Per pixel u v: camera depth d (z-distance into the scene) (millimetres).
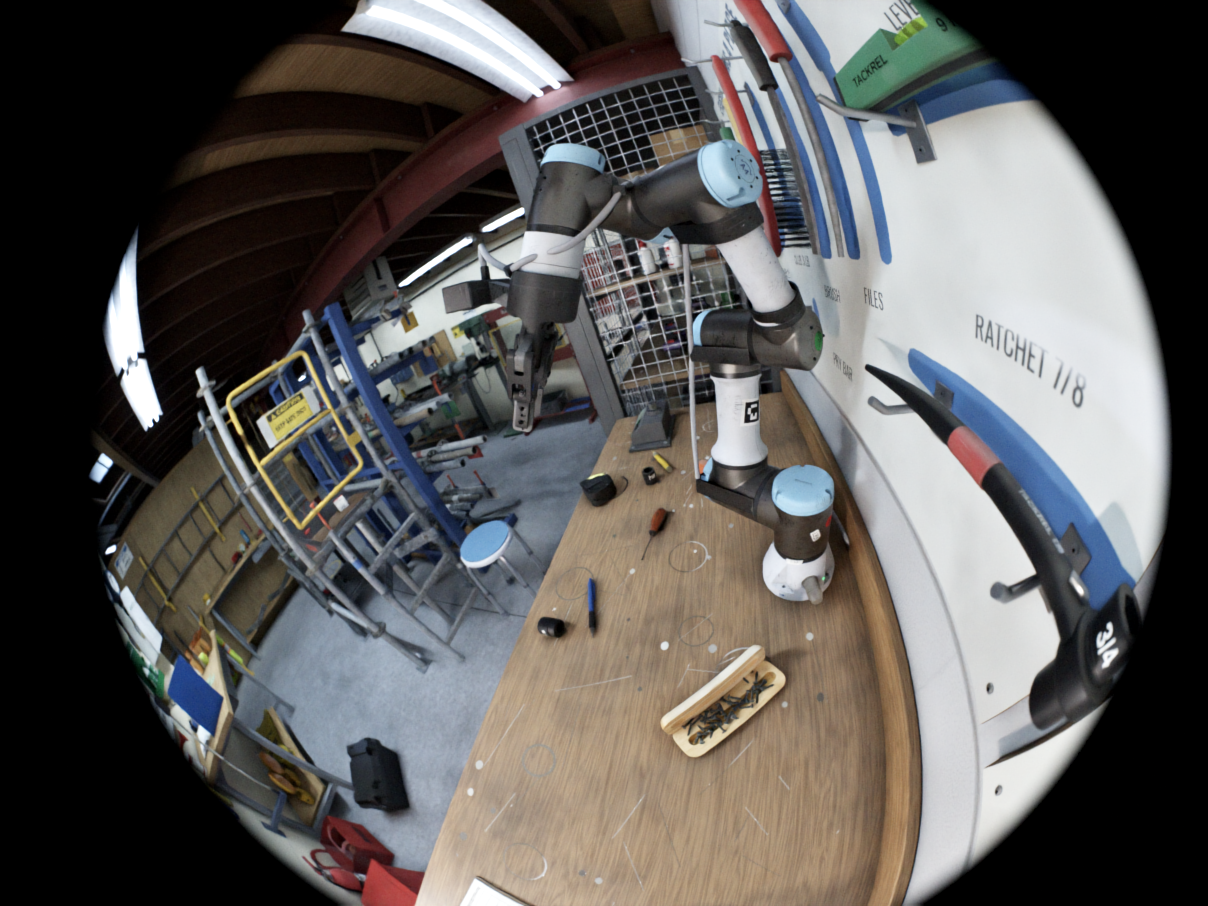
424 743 1023
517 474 3185
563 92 776
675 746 334
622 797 278
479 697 1271
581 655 505
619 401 1287
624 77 716
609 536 750
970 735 91
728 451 483
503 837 219
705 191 212
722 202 218
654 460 963
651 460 967
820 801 195
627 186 257
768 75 171
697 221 251
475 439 1925
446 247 2760
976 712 100
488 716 421
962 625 148
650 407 1040
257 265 836
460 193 2055
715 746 318
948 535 190
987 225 77
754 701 347
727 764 290
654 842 208
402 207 1122
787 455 796
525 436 3968
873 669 321
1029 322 74
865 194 200
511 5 295
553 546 2152
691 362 462
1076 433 51
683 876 151
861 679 318
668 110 858
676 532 700
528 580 1936
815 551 430
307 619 1972
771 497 444
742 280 299
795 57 139
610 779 306
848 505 502
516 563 2099
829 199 201
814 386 698
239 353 1489
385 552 1234
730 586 544
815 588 427
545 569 1925
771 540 598
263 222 620
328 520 1362
